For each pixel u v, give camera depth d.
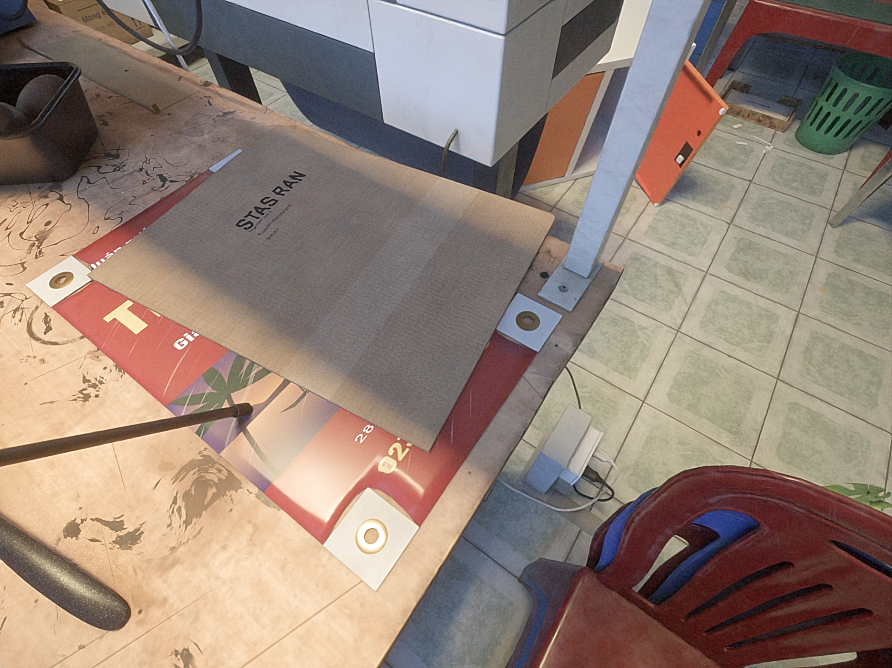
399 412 0.318
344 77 0.701
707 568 0.483
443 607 0.973
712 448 1.166
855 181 1.764
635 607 0.596
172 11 0.849
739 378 1.280
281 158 0.486
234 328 0.360
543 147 1.557
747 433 1.188
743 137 1.936
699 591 0.512
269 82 2.232
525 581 0.899
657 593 0.589
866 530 0.348
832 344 1.341
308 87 0.771
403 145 1.170
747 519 0.431
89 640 0.248
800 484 0.357
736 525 0.446
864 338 1.352
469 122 0.619
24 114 0.441
